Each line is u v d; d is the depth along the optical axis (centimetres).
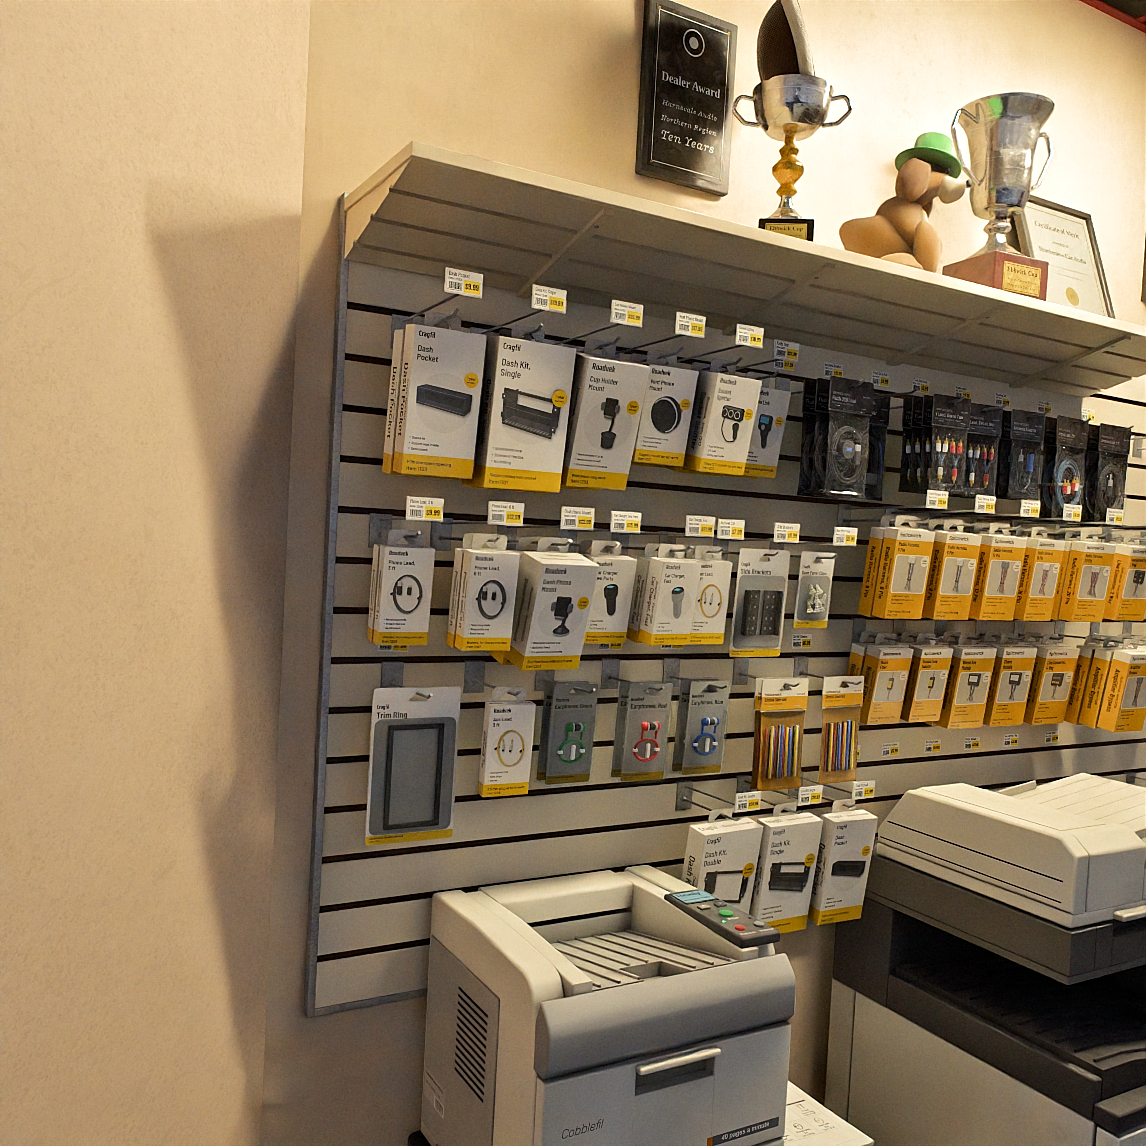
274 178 144.3
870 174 207.3
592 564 153.3
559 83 171.6
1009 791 208.1
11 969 106.0
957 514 224.8
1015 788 209.0
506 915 155.0
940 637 206.0
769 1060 148.8
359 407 157.2
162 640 126.5
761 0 191.4
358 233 147.5
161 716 127.2
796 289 172.5
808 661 203.4
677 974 147.6
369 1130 165.1
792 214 172.6
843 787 210.5
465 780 168.0
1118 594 222.0
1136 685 224.8
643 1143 138.3
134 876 124.1
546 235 150.7
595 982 140.4
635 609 168.1
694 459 166.6
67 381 108.7
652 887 171.4
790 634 201.1
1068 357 215.3
